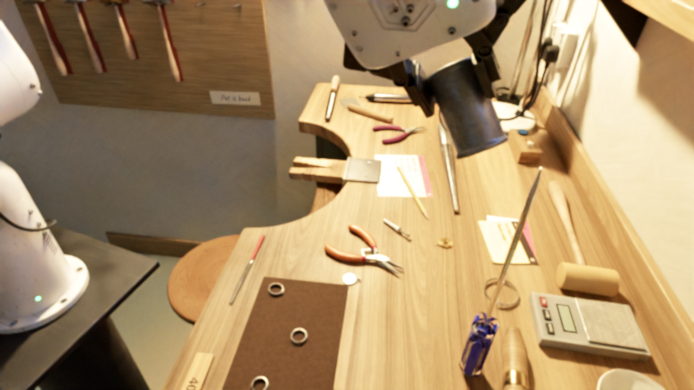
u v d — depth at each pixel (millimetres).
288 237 685
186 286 1072
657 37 612
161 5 1214
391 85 1277
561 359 513
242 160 1532
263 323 547
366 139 949
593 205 724
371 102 1109
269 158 1509
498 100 1107
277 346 520
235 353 512
